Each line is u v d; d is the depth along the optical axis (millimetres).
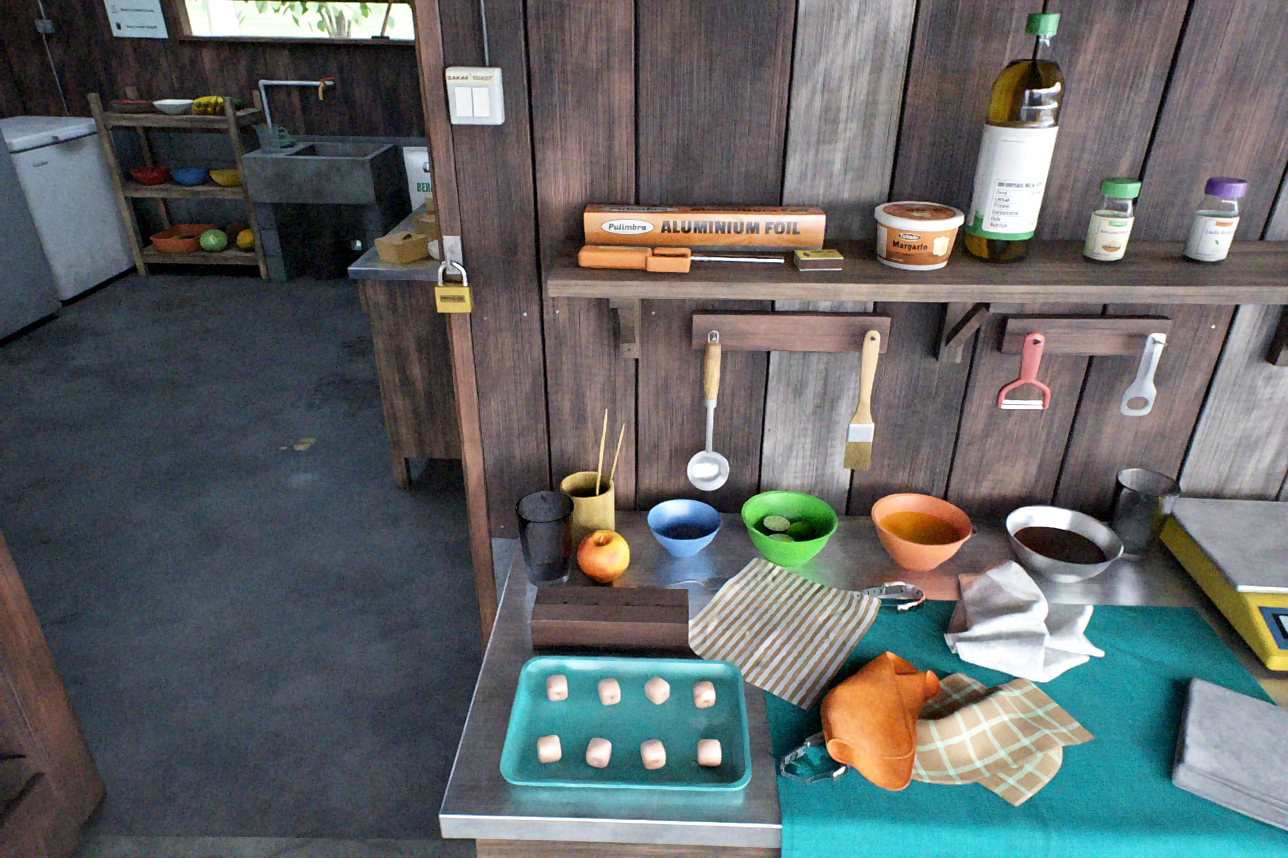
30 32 4931
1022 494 1361
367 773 1937
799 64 1086
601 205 1142
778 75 1092
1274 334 1227
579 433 1339
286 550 2690
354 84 4986
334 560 2643
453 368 1321
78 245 4716
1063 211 1158
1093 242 1059
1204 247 1051
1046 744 949
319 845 1780
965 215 1165
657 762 926
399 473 3001
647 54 1086
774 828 878
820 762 938
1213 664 1087
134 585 2537
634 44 1087
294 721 2073
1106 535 1258
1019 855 869
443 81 1105
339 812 1849
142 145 5148
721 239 1116
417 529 2793
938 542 1245
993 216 1045
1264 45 1061
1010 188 1025
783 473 1360
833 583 1226
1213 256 1052
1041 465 1336
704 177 1152
